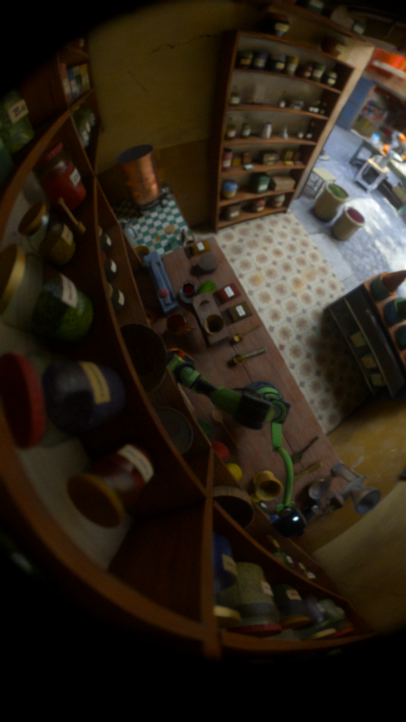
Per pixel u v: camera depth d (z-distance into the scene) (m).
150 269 0.868
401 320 1.213
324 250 2.213
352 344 1.860
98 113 0.384
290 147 1.393
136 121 0.606
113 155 0.739
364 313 1.646
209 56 0.338
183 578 0.067
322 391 1.790
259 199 1.860
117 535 0.123
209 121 0.869
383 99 2.712
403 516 0.435
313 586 0.167
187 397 0.812
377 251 2.441
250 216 2.018
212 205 1.686
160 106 0.589
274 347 0.940
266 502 0.734
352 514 0.646
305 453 0.836
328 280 2.109
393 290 1.217
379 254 2.432
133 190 0.908
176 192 1.395
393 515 0.481
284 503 0.480
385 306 1.329
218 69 0.450
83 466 0.175
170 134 0.839
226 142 1.008
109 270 0.527
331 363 1.876
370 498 0.543
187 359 0.573
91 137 0.384
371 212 2.700
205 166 1.279
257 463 0.788
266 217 2.179
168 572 0.073
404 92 1.627
